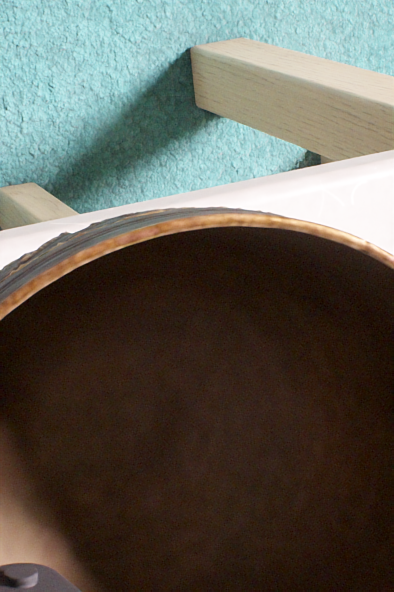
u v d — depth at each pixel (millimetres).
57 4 1002
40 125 1020
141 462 317
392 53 1110
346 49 1095
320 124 872
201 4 1041
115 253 287
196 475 321
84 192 1045
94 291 296
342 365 305
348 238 248
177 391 315
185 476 321
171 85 1049
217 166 1079
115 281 296
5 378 298
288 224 244
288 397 315
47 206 956
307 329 304
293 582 314
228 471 321
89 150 1038
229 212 242
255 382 315
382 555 303
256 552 319
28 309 290
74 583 312
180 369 313
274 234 263
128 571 317
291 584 314
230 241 285
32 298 288
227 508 322
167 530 321
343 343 301
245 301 304
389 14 1101
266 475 320
